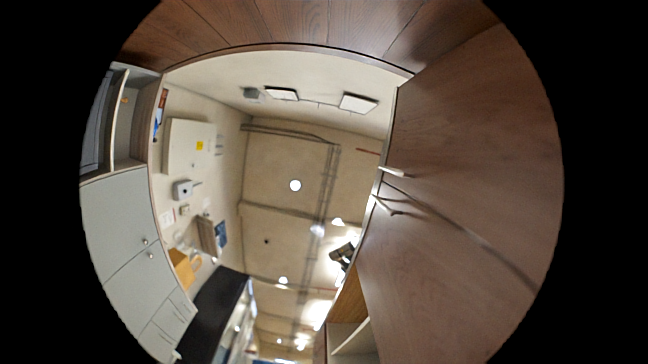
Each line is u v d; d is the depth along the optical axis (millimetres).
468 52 104
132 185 298
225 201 1938
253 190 2465
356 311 690
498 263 70
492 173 111
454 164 193
